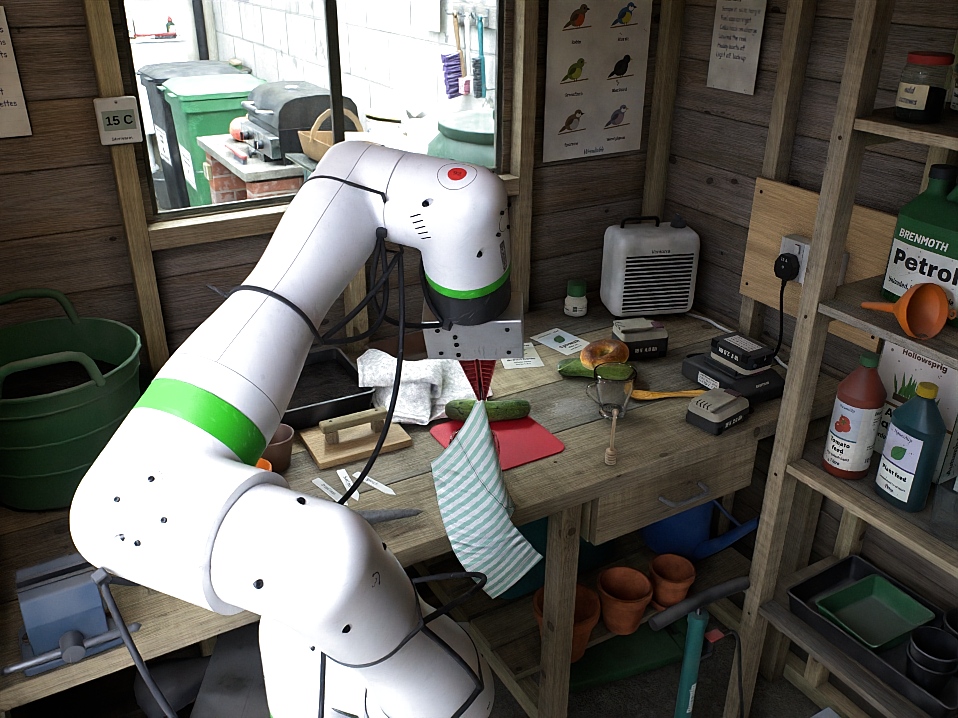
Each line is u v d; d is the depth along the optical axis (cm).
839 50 173.5
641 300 210.1
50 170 155.2
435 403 172.0
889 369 164.1
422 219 91.8
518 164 200.6
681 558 207.3
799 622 178.3
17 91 146.6
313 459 156.2
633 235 204.5
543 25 193.9
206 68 484.4
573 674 217.9
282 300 84.5
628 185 224.7
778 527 174.4
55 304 164.4
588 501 156.5
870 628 176.1
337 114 178.4
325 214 90.2
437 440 162.1
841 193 143.3
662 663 223.2
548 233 217.6
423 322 107.0
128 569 71.5
